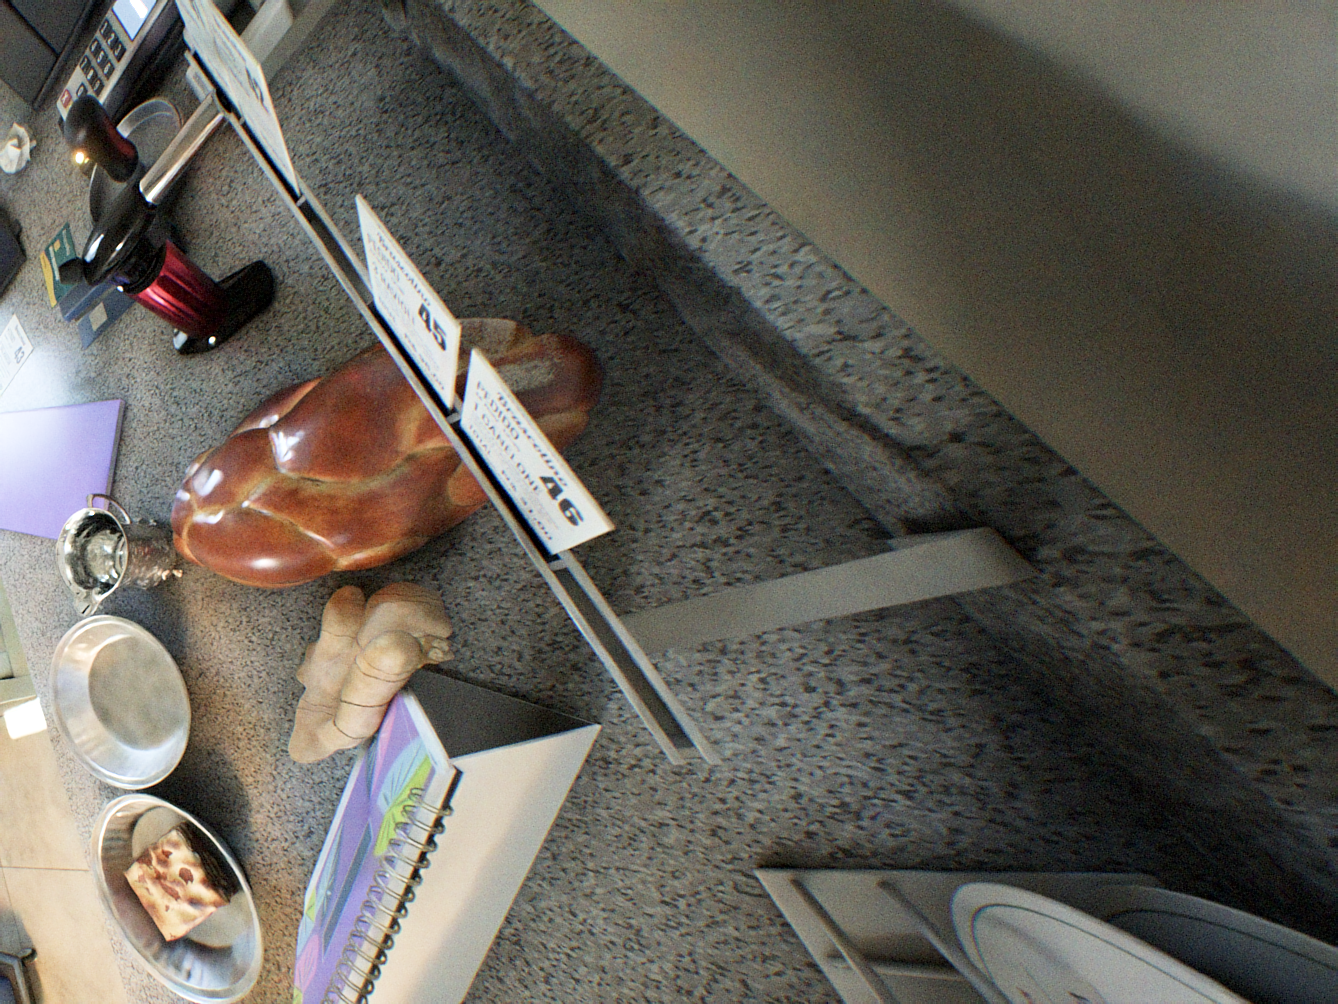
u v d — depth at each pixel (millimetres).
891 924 208
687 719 184
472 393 193
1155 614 145
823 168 263
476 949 296
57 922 1899
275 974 414
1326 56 129
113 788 550
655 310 254
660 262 234
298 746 344
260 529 328
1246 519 199
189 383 464
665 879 256
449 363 199
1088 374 216
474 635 312
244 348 423
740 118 288
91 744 543
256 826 424
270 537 324
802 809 225
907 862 207
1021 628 176
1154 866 173
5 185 677
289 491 314
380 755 279
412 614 299
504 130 291
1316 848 133
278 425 330
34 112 627
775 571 229
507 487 220
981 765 195
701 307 227
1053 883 184
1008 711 191
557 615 284
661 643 207
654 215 217
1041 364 229
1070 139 178
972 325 245
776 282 192
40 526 622
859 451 194
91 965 1761
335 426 293
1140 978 136
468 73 287
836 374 183
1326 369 159
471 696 312
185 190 463
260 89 237
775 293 192
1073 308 206
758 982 235
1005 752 192
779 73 253
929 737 203
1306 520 184
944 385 168
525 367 243
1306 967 123
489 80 271
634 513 261
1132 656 148
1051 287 209
